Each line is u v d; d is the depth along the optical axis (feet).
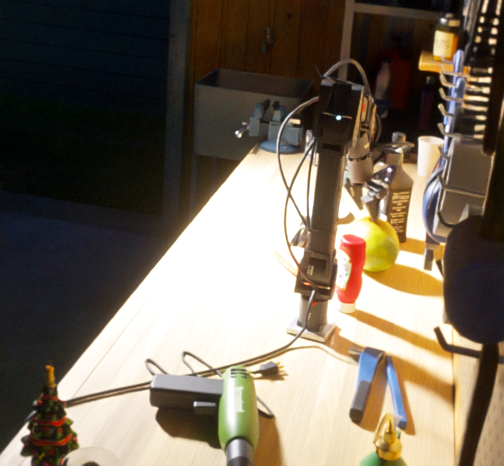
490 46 2.560
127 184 17.693
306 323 5.534
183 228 15.677
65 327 11.885
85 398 4.702
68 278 13.363
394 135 7.090
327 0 13.887
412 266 6.893
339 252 5.919
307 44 14.171
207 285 6.227
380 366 5.336
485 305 1.809
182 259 6.629
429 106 11.487
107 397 4.753
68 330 11.813
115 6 22.531
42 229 15.145
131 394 4.801
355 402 4.774
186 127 15.065
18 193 16.767
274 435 4.550
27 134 20.563
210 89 13.069
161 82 22.875
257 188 8.416
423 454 4.505
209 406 4.514
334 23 13.971
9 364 10.859
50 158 18.963
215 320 5.724
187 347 5.352
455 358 5.343
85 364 5.059
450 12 9.092
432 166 9.214
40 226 15.268
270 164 9.219
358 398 4.817
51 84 23.606
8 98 23.672
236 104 13.054
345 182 6.611
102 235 15.123
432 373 5.310
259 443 4.472
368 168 6.352
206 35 14.507
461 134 4.055
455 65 5.623
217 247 6.916
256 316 5.831
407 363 5.401
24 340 11.455
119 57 22.927
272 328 5.687
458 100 4.559
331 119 5.378
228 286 6.242
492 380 1.876
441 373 5.319
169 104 14.727
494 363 1.868
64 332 11.751
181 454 4.328
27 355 11.101
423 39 13.734
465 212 2.704
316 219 5.511
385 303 6.199
